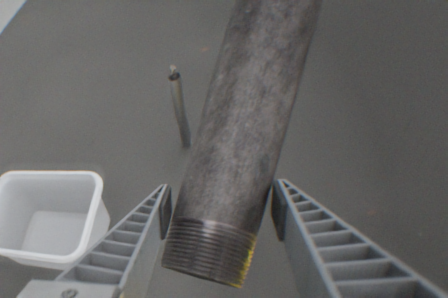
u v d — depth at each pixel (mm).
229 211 165
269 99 168
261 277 462
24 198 623
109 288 100
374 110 495
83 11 865
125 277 111
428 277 396
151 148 616
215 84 184
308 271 112
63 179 540
